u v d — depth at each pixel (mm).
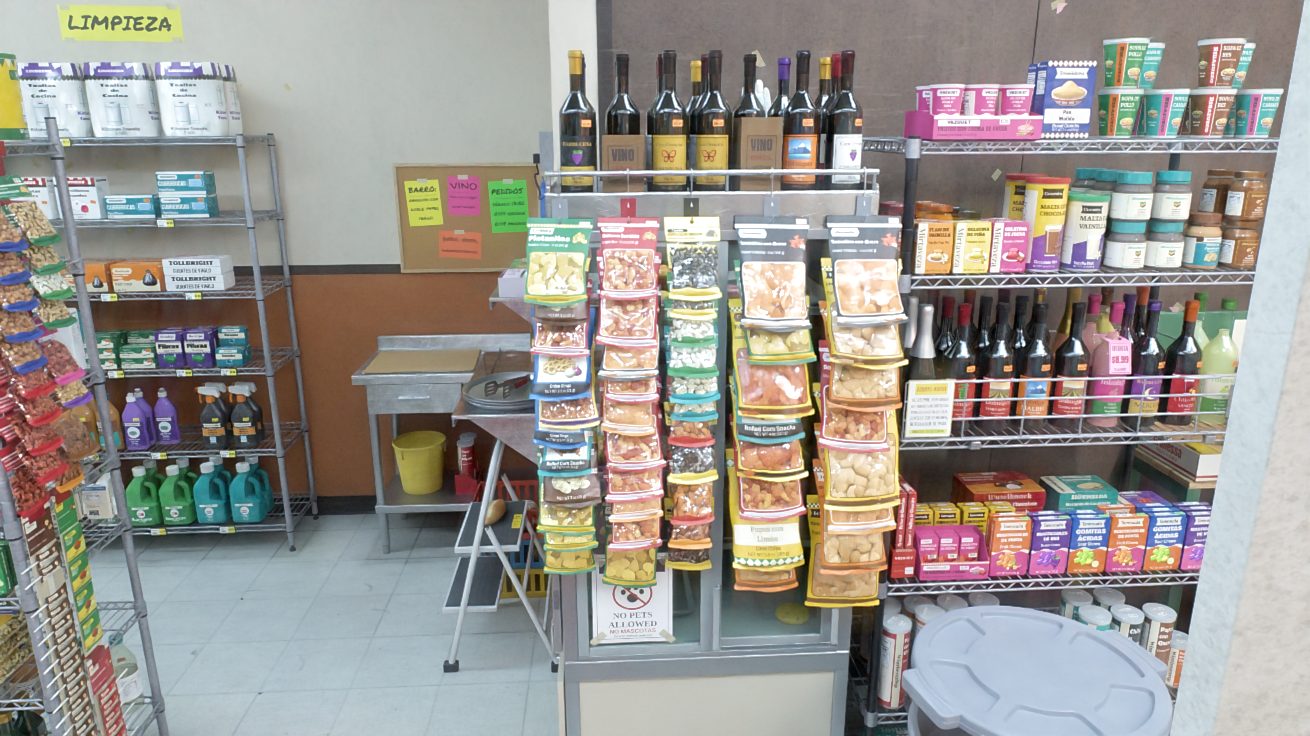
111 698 2309
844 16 2346
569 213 1769
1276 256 429
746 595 2303
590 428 1840
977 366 2069
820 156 1918
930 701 1698
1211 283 1918
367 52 3668
